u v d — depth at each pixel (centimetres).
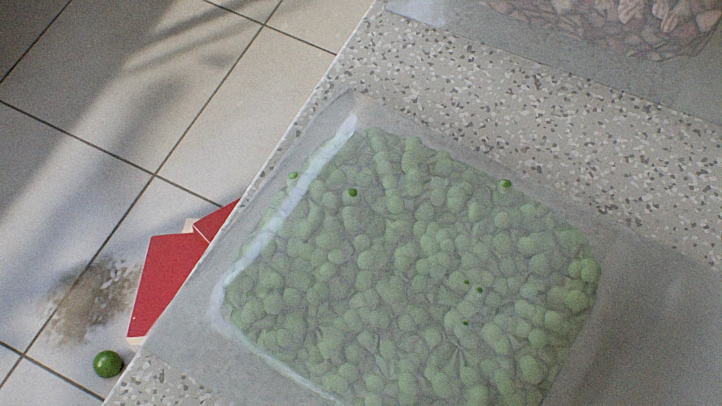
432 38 52.8
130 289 143.5
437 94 51.0
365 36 53.1
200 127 157.1
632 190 47.9
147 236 147.7
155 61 163.9
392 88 51.3
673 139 49.2
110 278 144.5
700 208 47.3
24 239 148.1
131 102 159.9
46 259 146.3
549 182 48.2
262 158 153.8
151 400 43.4
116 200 150.9
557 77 51.3
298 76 161.4
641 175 48.3
